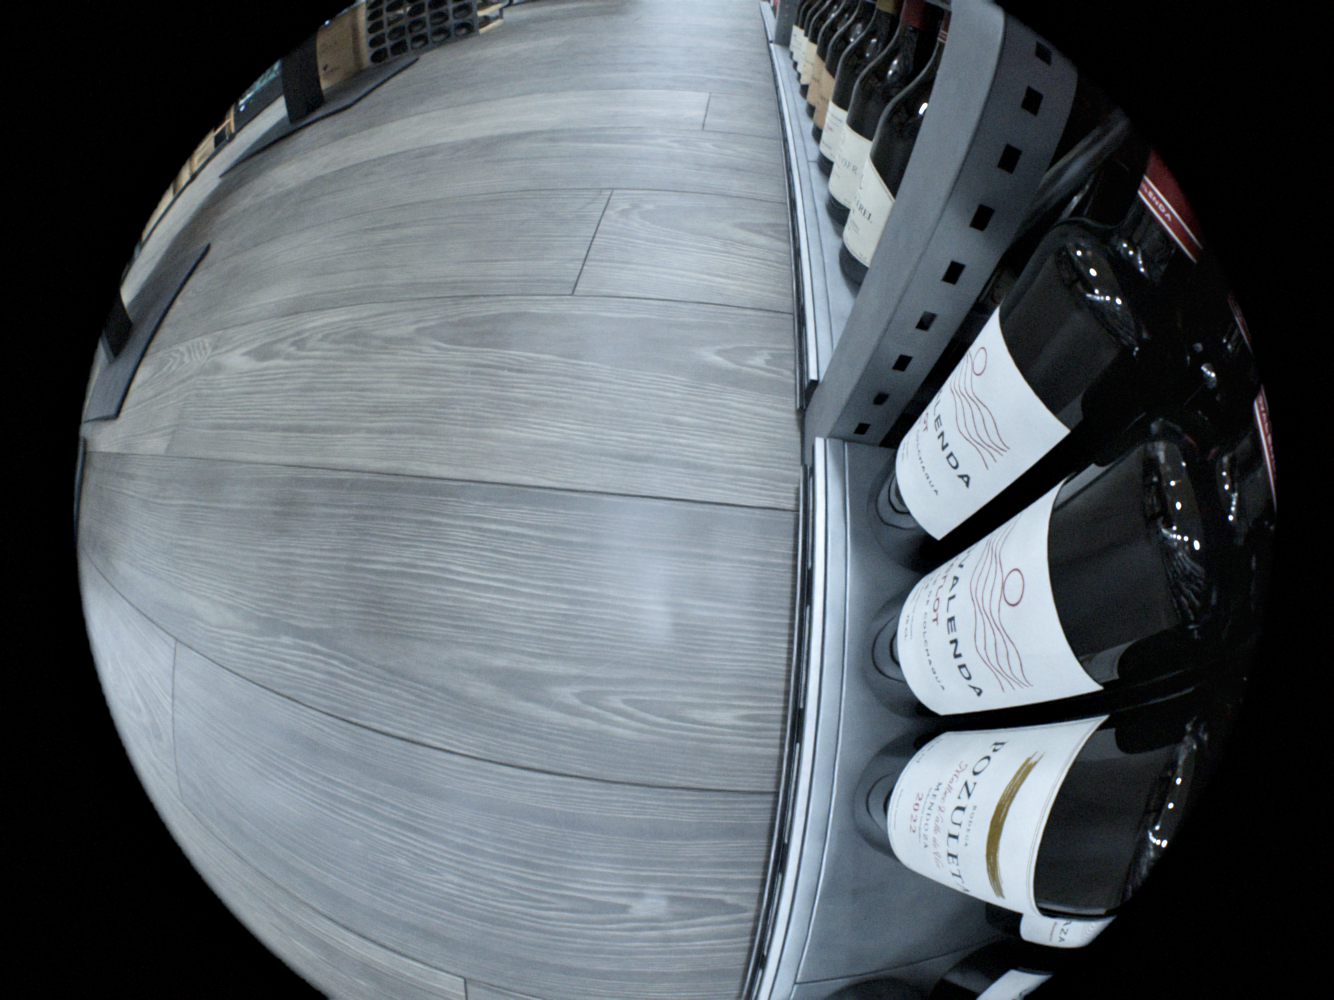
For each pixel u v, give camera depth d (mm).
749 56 788
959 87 111
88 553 291
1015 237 167
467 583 330
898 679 216
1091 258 98
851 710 250
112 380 408
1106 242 94
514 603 327
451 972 212
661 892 256
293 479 356
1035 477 163
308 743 275
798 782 237
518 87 682
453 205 501
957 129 123
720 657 318
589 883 256
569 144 559
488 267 451
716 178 523
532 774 284
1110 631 91
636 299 433
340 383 394
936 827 142
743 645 321
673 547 346
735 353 411
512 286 439
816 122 472
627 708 304
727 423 384
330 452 366
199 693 272
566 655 315
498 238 470
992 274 234
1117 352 101
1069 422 133
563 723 298
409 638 313
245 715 274
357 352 409
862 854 217
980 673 153
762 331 423
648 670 314
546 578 334
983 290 248
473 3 851
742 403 392
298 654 300
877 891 207
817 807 229
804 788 233
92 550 296
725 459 372
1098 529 96
